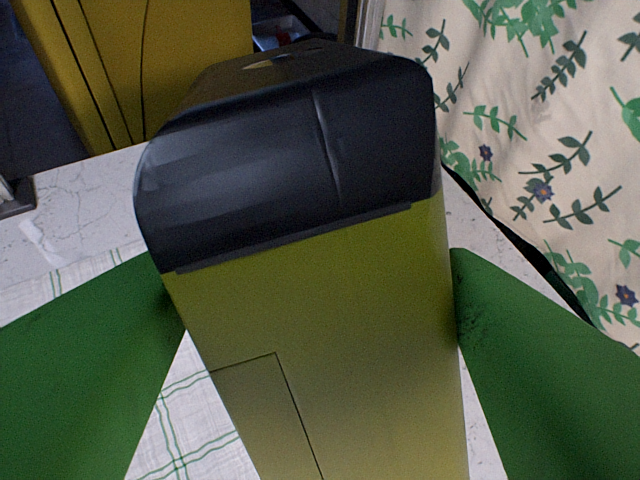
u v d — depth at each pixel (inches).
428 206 2.81
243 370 3.12
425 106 2.63
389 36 27.40
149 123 52.80
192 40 48.73
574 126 18.21
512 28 19.08
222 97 2.63
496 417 2.78
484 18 20.43
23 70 79.71
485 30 20.34
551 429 2.19
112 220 22.79
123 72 45.70
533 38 18.41
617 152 17.34
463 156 25.17
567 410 2.22
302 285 2.89
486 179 24.04
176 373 18.27
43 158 66.99
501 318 2.98
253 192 2.61
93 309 2.75
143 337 2.66
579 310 25.70
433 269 3.04
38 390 2.10
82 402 2.09
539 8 17.68
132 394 2.49
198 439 16.83
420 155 2.69
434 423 3.79
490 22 19.85
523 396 2.47
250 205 2.63
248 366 3.12
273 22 90.61
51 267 20.95
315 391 3.35
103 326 2.59
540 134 19.52
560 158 19.44
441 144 26.80
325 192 2.67
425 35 23.84
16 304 19.67
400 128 2.64
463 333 3.46
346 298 3.01
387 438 3.76
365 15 25.88
